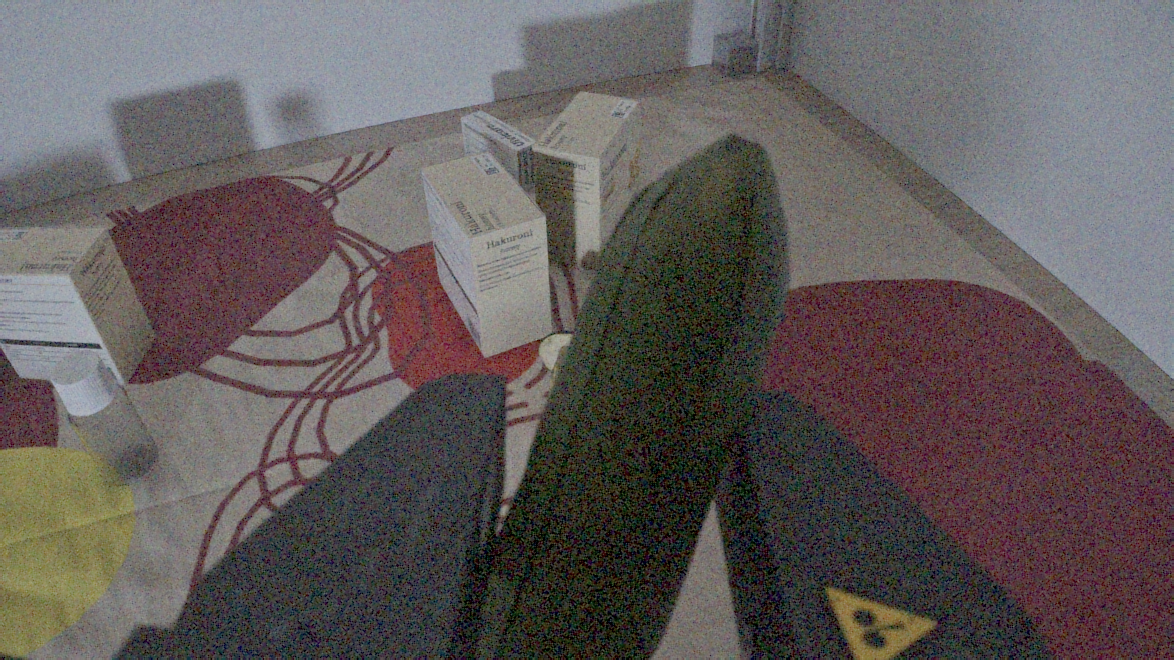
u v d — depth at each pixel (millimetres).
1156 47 466
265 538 105
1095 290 570
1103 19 500
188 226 679
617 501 128
